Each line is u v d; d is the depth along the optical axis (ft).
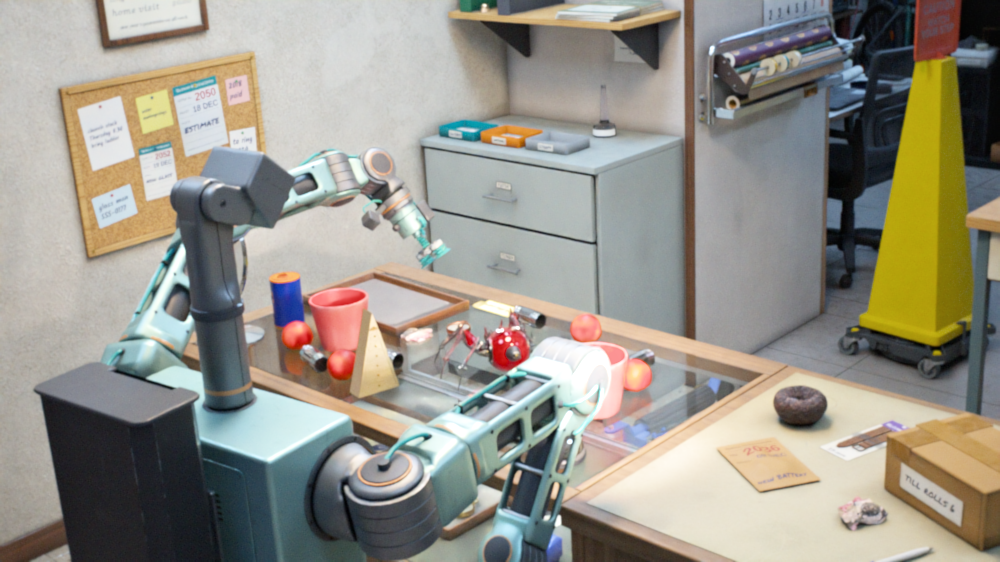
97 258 11.537
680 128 13.554
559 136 13.560
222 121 12.191
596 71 14.116
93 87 11.139
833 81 14.582
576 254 13.006
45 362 11.352
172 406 4.674
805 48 14.156
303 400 7.202
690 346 7.624
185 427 4.726
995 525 5.332
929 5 13.466
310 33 12.813
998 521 5.333
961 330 14.381
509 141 13.501
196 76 11.893
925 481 5.591
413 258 14.459
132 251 11.787
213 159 5.195
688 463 6.231
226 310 5.107
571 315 8.218
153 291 6.358
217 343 5.143
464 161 13.749
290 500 4.930
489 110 14.917
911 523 5.594
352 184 7.120
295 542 4.990
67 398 4.796
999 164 22.089
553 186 12.963
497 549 5.610
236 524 5.028
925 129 13.841
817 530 5.583
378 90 13.610
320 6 12.841
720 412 6.758
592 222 12.756
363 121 13.538
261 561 5.010
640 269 13.402
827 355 14.985
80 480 4.895
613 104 14.081
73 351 11.535
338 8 13.012
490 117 14.951
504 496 5.740
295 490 4.944
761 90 13.340
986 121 22.257
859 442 6.326
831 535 5.538
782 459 6.149
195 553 4.864
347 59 13.222
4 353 11.051
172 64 11.729
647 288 13.560
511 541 5.607
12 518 11.400
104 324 11.716
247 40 12.279
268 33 12.441
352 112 13.404
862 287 17.060
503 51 14.904
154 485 4.678
